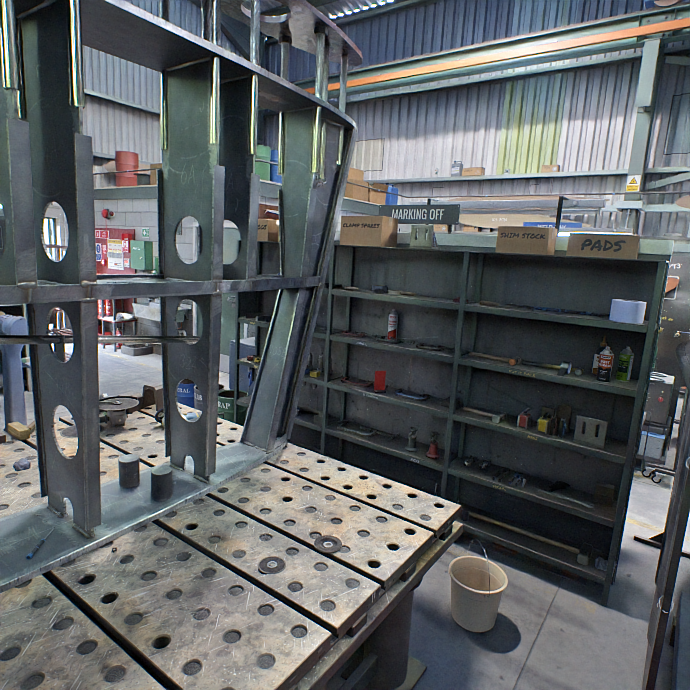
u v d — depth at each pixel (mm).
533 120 8240
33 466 2184
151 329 7945
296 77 11036
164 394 2156
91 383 1539
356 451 3866
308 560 1635
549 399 2957
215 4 1719
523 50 7309
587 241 2507
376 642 2041
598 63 7552
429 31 9073
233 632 1321
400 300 3177
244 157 1999
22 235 1311
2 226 5717
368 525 1865
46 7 1427
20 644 1237
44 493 1811
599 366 2577
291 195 2453
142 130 9269
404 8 9301
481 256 3069
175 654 1233
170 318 2095
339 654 1367
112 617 1342
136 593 1438
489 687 2116
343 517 1911
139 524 1765
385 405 3657
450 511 2001
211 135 1798
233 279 2121
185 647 1256
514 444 3115
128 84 8924
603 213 7756
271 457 2417
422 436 3502
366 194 8311
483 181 8584
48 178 1538
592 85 7672
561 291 2848
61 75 1422
